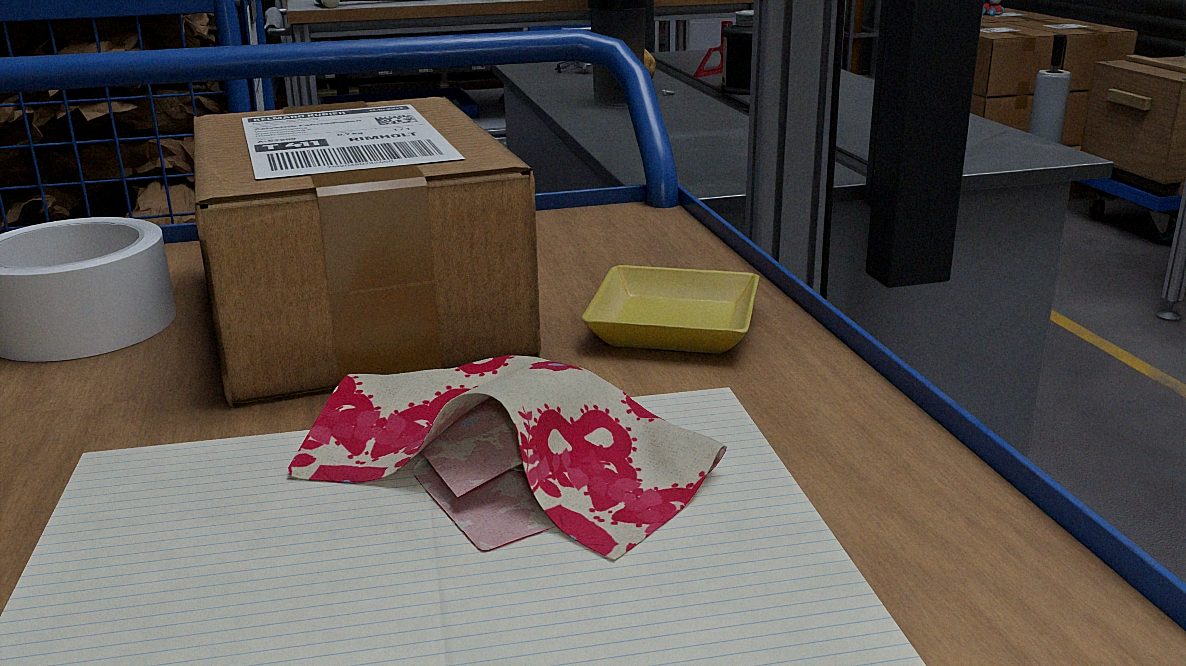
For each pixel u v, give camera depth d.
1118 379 2.550
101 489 0.439
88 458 0.463
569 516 0.408
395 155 0.535
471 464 0.430
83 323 0.556
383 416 0.474
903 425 0.479
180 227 0.740
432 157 0.530
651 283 0.618
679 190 0.807
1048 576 0.375
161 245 0.594
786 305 0.615
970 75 1.117
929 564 0.382
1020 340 1.390
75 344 0.558
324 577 0.381
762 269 0.665
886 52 1.135
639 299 0.613
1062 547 0.391
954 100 1.123
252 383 0.502
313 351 0.507
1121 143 3.496
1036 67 3.929
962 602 0.362
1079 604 0.360
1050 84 3.526
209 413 0.501
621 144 1.425
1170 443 2.263
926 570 0.379
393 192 0.492
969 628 0.350
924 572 0.378
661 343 0.552
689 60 2.068
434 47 0.816
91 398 0.518
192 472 0.450
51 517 0.420
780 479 0.437
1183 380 2.540
